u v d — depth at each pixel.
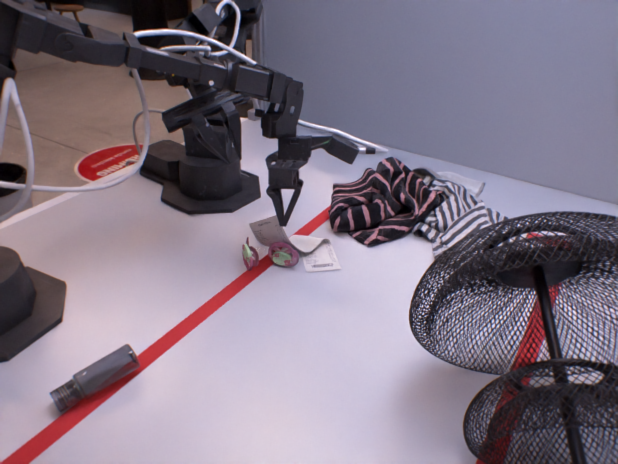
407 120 1.255
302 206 1.027
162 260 0.851
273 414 0.595
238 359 0.667
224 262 0.852
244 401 0.610
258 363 0.662
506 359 0.650
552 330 0.531
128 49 0.610
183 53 0.830
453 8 1.084
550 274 0.591
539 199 1.089
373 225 0.964
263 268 0.841
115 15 7.111
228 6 0.971
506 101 1.110
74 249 0.869
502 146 1.158
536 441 0.576
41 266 0.825
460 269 0.521
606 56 0.976
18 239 0.889
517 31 1.039
